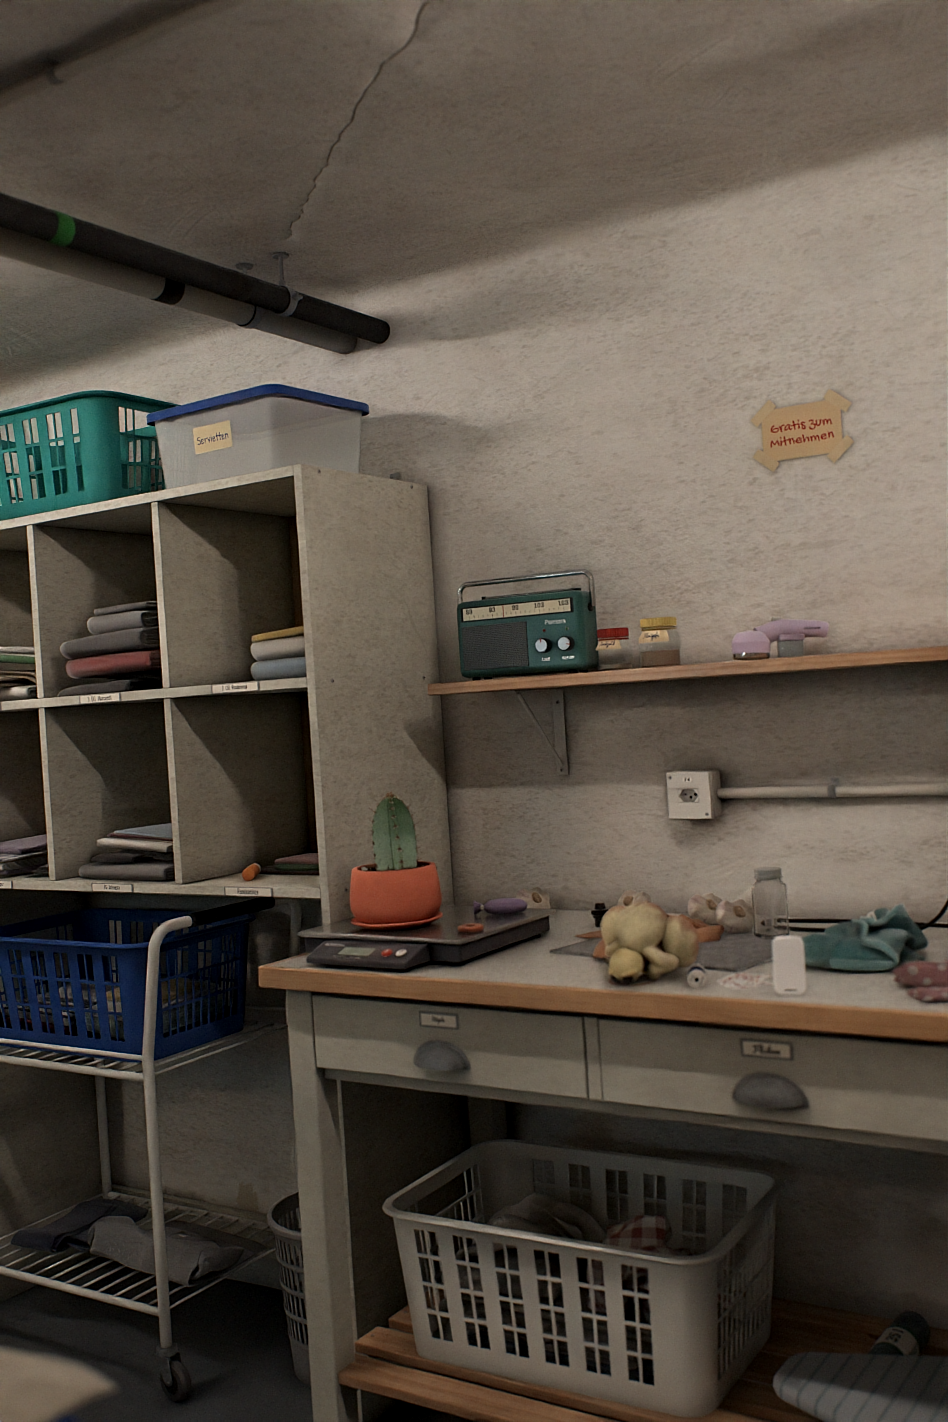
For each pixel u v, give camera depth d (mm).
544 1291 2241
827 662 2129
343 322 2689
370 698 2574
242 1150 3124
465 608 2556
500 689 2454
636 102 2001
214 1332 2882
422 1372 2216
